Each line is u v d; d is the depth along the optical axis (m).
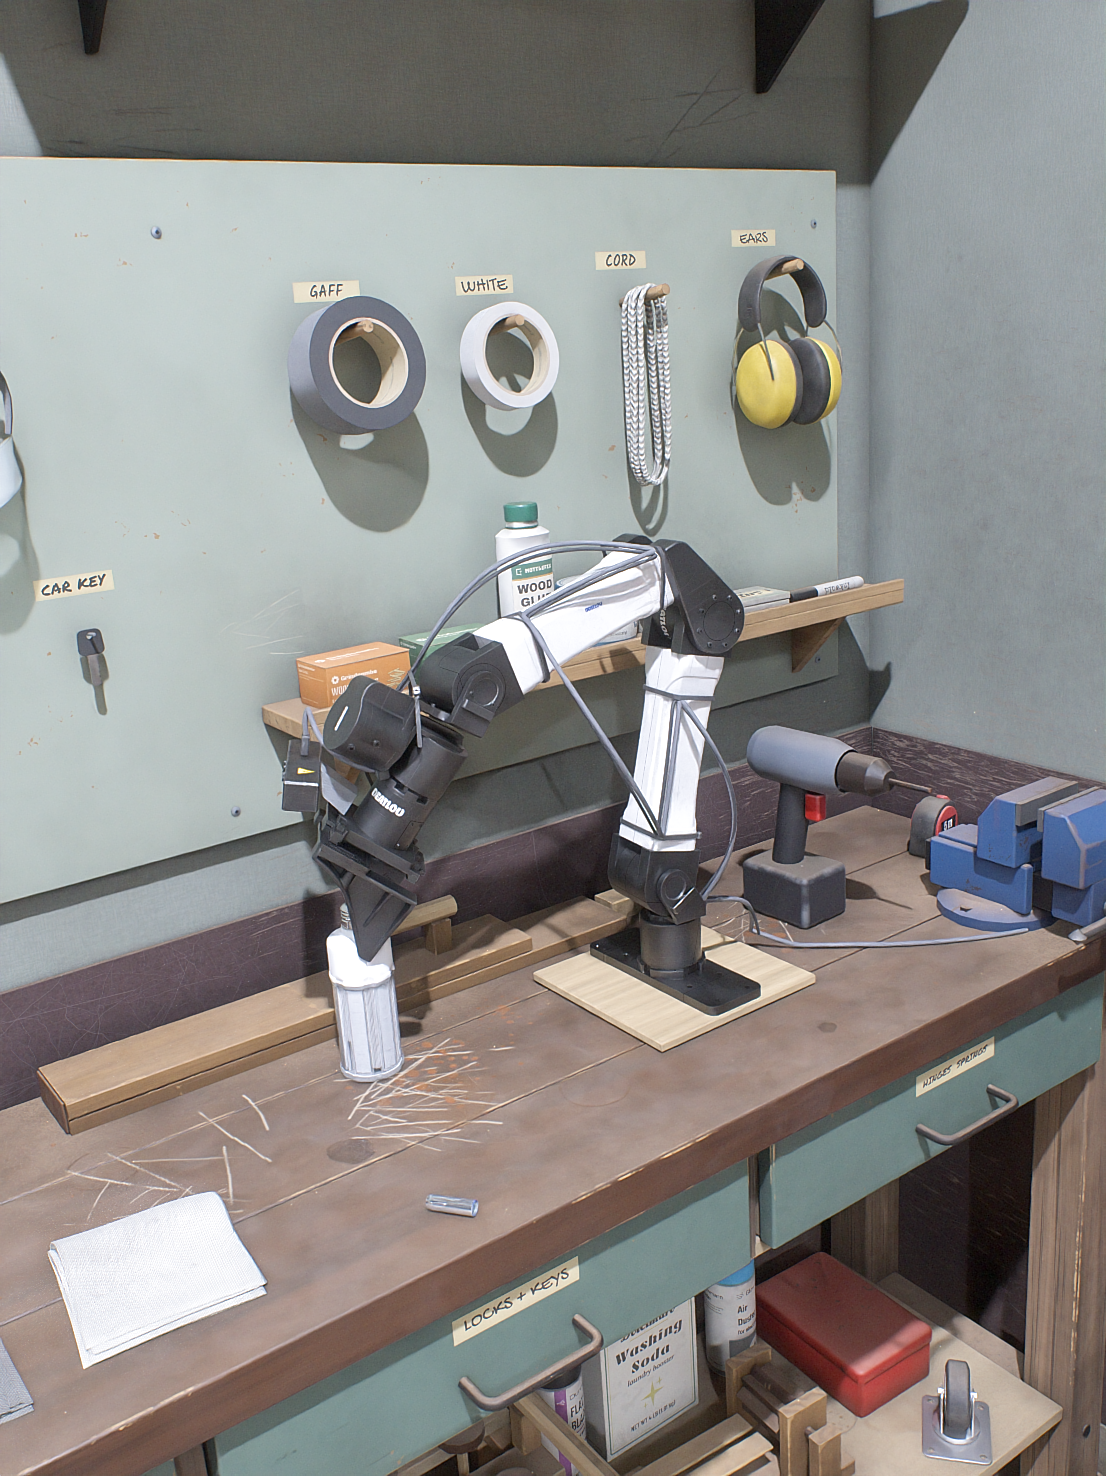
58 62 1.151
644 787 1.344
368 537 1.386
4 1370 0.928
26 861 1.247
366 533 1.384
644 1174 1.119
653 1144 1.144
